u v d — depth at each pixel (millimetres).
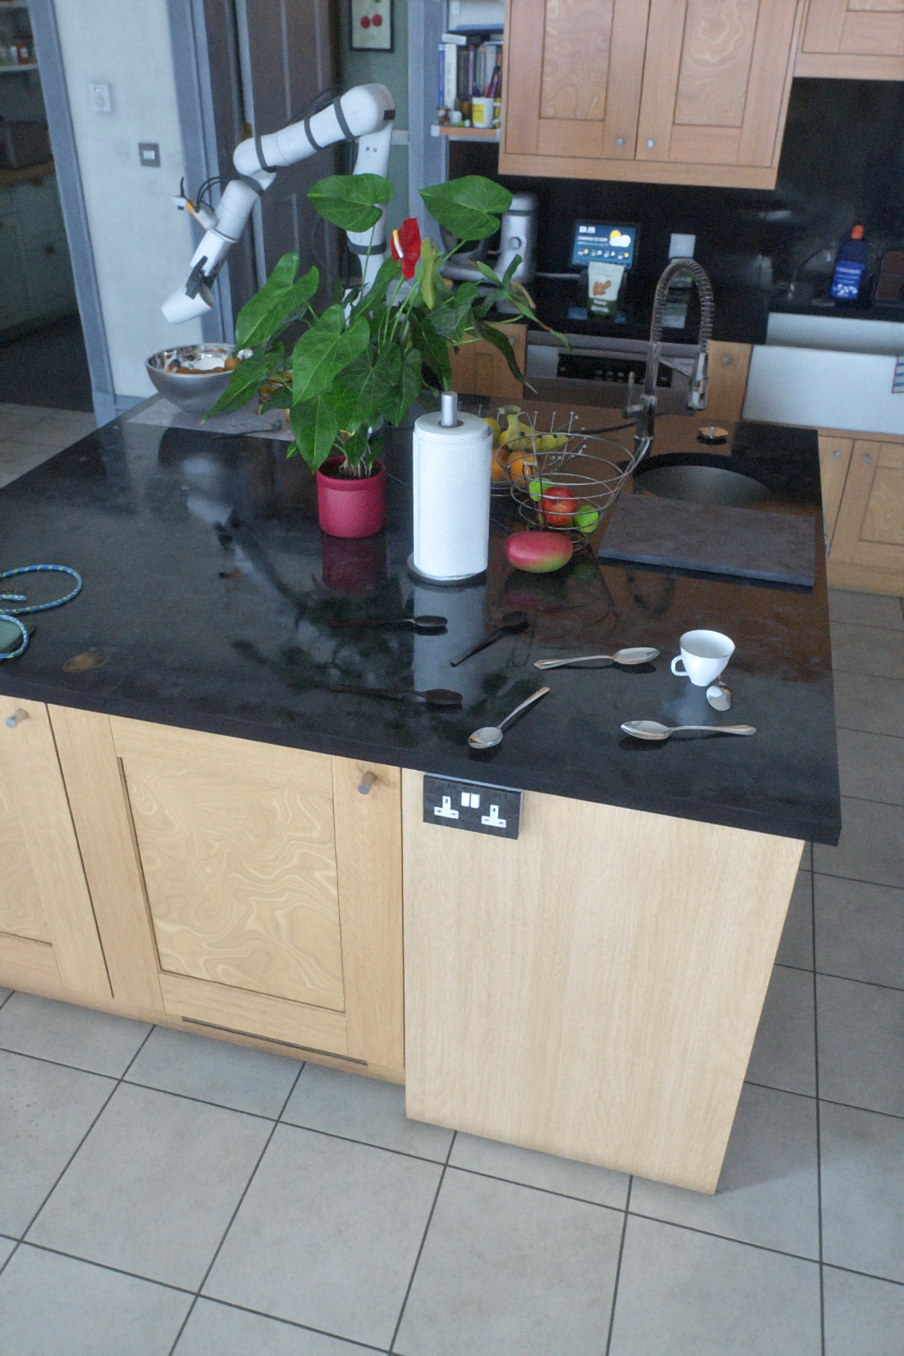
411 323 3764
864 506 3660
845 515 3693
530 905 1659
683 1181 1915
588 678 1681
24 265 6355
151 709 1605
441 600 1889
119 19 4085
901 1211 1896
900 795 2894
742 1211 1891
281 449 2499
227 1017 2018
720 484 2555
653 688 1660
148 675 1666
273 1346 1689
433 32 3812
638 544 2059
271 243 4780
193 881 1851
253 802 1711
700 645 1687
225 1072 2115
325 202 2065
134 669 1680
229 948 1921
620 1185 1928
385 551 2051
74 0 4091
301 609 1853
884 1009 2277
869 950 2418
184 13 3996
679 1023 1708
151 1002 2057
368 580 1949
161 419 2657
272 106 4602
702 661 1620
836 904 2540
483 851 1626
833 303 3790
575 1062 1823
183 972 1993
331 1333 1708
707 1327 1725
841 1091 2103
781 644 1781
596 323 3557
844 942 2438
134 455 2450
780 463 2480
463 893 1683
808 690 1663
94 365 4874
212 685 1645
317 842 1720
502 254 3920
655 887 1573
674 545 2058
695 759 1507
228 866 1807
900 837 2748
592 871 1589
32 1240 1825
